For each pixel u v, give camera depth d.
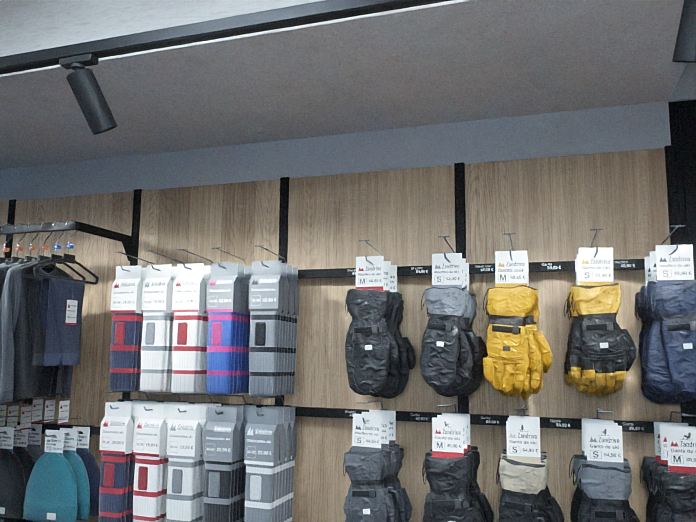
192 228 2.253
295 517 1.990
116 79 1.738
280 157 2.230
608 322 1.526
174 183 2.357
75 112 1.989
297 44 1.527
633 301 1.764
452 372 1.641
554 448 1.778
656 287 1.544
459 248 1.935
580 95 1.817
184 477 1.872
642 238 1.779
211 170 2.314
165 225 2.291
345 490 1.951
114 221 2.365
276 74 1.696
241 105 1.918
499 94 1.816
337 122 2.055
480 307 1.895
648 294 1.554
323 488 1.974
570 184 1.860
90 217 2.403
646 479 1.651
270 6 1.481
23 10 1.733
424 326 1.941
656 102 1.858
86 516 2.048
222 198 2.230
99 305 2.335
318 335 2.047
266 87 1.782
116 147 2.338
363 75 1.697
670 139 1.833
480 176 1.948
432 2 1.279
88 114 1.533
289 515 1.904
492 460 1.826
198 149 2.344
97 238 2.379
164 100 1.884
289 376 1.959
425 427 1.899
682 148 1.816
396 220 2.015
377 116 1.998
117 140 2.258
